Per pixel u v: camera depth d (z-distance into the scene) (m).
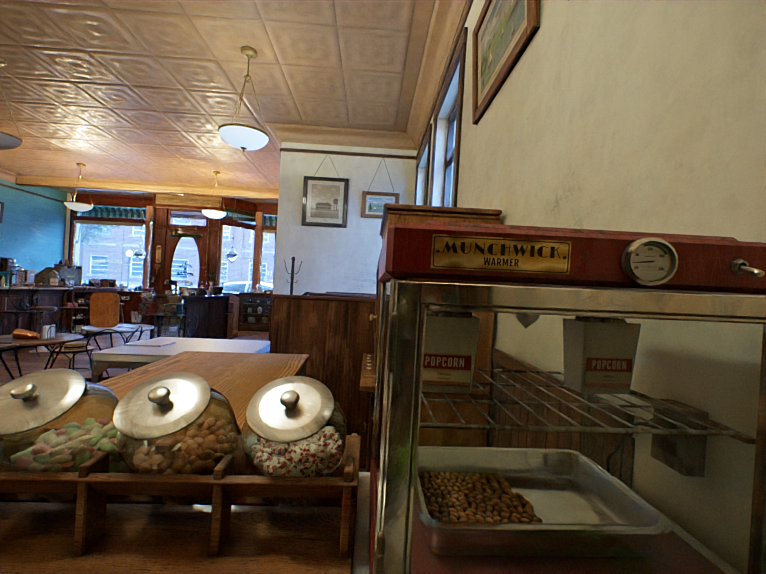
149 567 0.458
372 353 2.387
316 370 2.370
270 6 2.936
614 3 0.906
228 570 0.459
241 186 8.398
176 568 0.458
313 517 0.572
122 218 9.874
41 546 0.485
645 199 0.762
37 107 4.886
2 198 8.098
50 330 2.921
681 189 0.674
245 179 7.813
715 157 0.609
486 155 1.906
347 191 5.239
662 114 0.730
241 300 9.113
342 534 0.486
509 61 1.557
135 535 0.514
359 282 5.316
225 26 3.184
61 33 3.362
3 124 5.475
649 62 0.774
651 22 0.775
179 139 5.765
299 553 0.493
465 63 2.527
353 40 3.295
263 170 7.145
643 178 0.772
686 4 0.687
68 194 9.789
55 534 0.509
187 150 6.244
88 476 0.471
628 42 0.845
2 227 8.136
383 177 5.321
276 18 3.053
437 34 3.115
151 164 7.097
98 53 3.638
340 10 2.933
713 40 0.626
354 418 2.385
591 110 0.977
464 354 0.487
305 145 5.261
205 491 0.492
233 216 9.991
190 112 4.820
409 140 5.266
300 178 5.261
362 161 5.304
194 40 3.380
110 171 7.668
